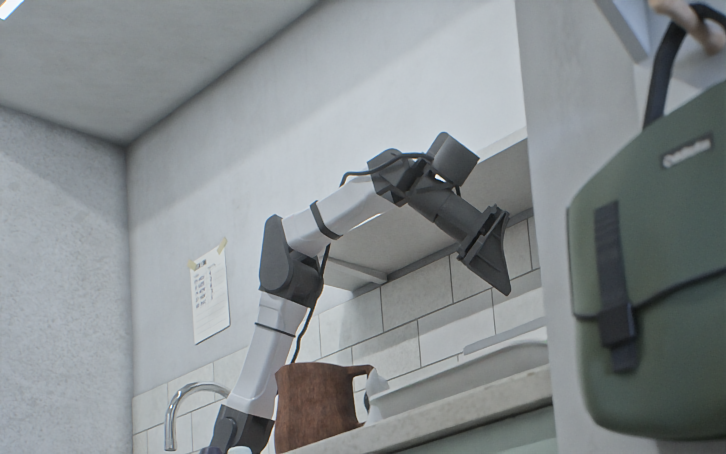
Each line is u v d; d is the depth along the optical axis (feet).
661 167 2.983
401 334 7.213
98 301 9.458
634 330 2.964
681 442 3.194
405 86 7.441
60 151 9.504
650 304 2.939
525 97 3.742
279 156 8.361
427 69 7.305
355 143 7.754
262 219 8.444
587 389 3.089
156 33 8.404
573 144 3.578
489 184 6.210
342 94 7.900
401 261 7.187
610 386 3.035
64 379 9.092
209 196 8.972
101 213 9.658
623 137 3.442
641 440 3.290
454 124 7.083
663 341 2.893
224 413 5.939
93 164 9.704
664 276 2.881
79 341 9.256
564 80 3.630
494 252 5.537
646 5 3.352
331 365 5.339
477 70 6.982
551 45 3.683
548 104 3.668
